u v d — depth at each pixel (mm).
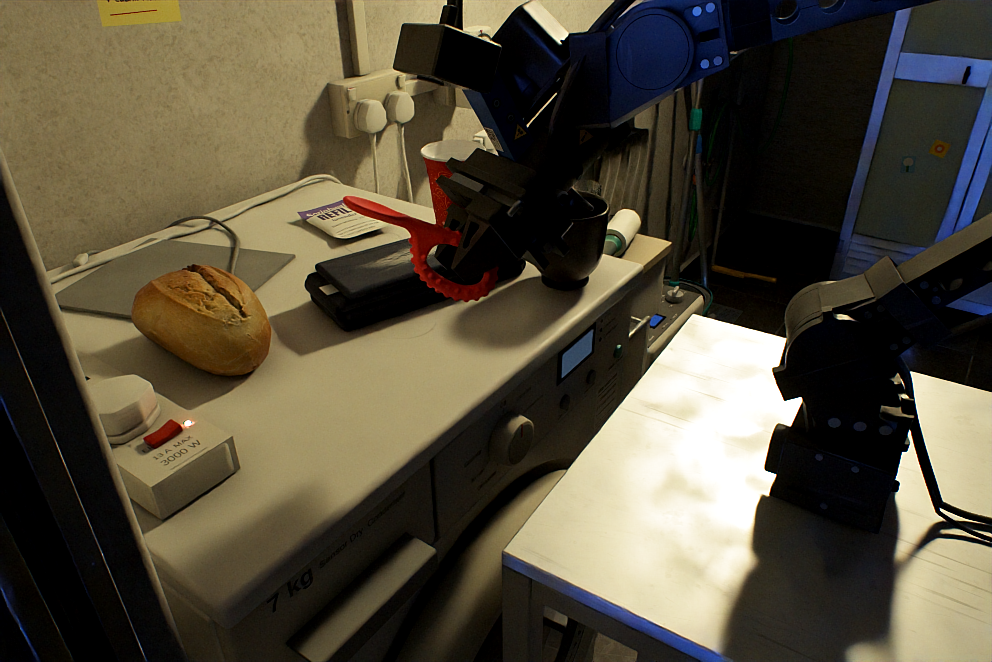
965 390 781
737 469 677
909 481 661
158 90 936
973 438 712
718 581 566
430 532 645
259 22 1027
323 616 539
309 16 1093
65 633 239
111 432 519
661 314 1691
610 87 504
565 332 729
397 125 1243
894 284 533
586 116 514
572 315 749
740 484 659
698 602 549
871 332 541
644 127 2199
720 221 2983
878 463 584
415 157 1384
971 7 2254
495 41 524
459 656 670
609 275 828
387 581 566
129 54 893
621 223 1317
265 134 1090
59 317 219
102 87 879
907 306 532
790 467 620
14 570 212
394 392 635
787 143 3159
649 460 689
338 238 926
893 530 610
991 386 2334
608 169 1908
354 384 646
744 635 524
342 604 548
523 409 726
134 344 708
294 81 1105
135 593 272
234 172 1066
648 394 780
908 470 673
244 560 474
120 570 263
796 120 3097
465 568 686
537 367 699
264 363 676
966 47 2304
